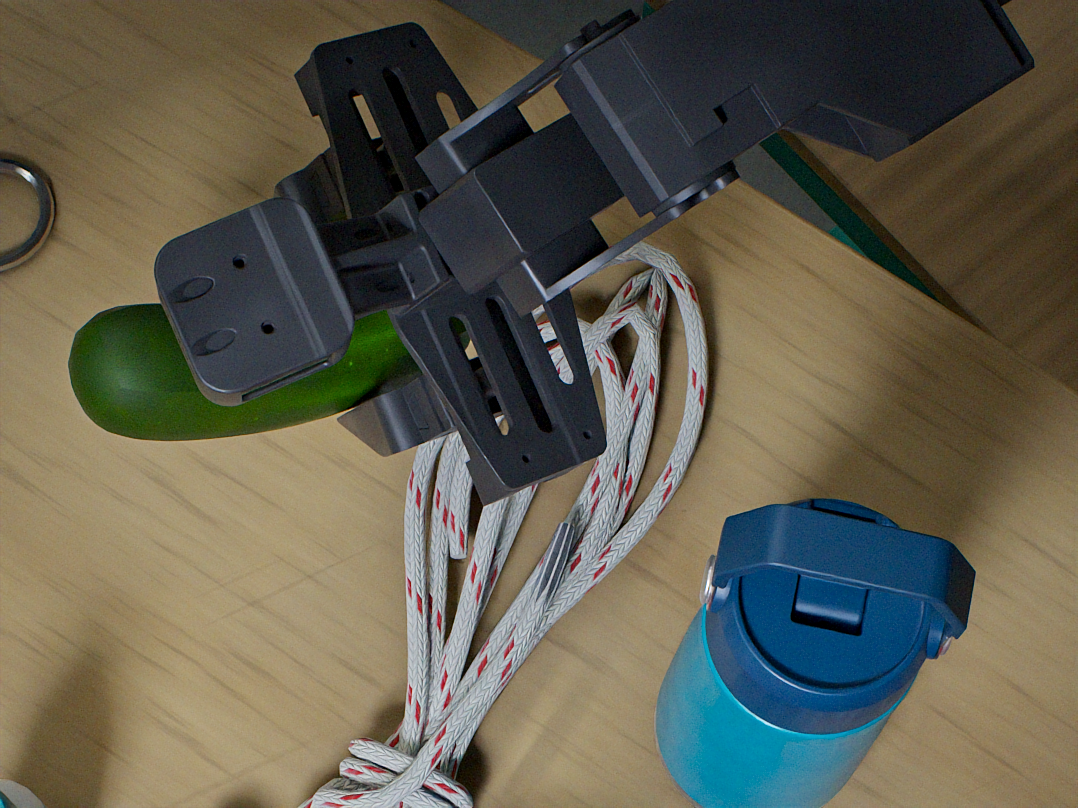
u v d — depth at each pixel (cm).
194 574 83.9
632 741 83.0
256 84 87.6
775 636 64.7
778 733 67.8
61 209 86.5
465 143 61.5
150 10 88.2
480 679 79.5
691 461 85.0
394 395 70.8
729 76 57.7
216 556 84.0
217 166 86.9
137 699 83.0
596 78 57.5
